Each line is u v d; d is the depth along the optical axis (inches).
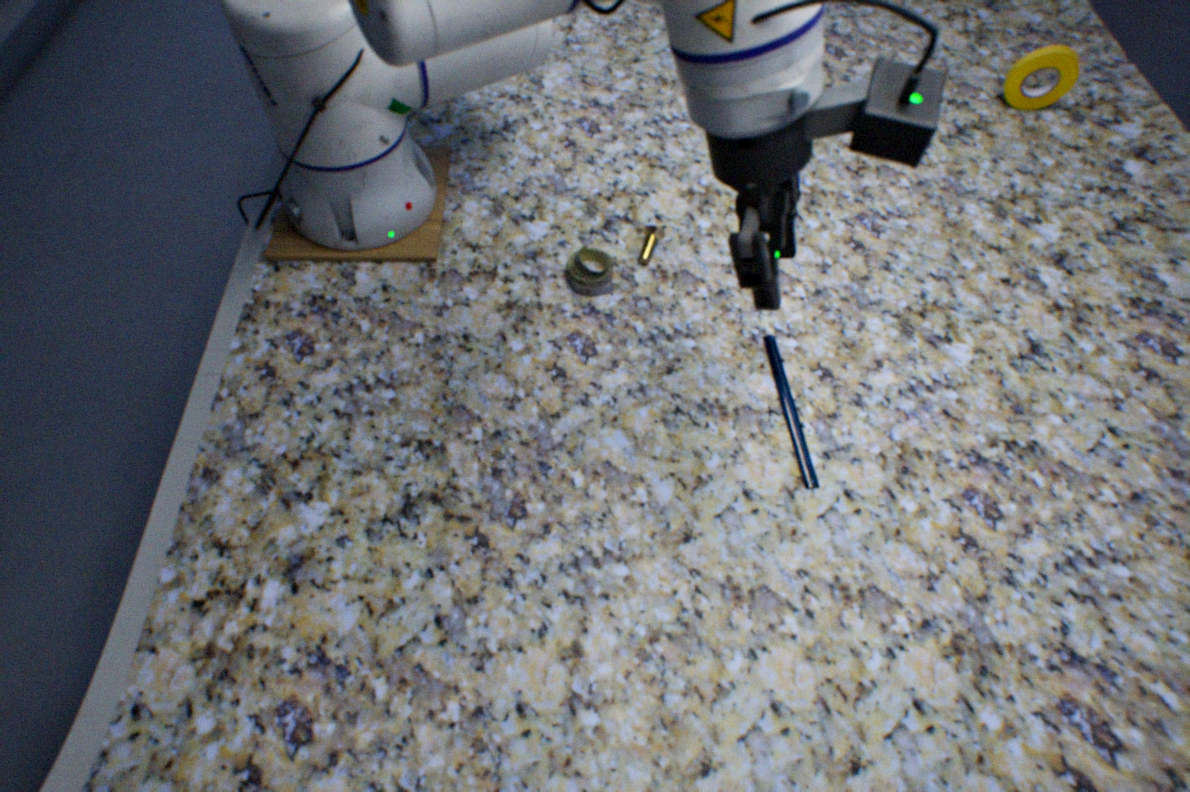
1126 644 25.41
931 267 35.20
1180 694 24.67
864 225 36.74
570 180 38.32
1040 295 34.32
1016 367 31.94
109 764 22.83
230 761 22.85
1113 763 23.43
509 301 33.62
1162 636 25.63
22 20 97.79
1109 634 25.56
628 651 24.94
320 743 23.19
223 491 28.04
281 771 22.72
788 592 26.18
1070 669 24.86
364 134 30.57
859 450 29.48
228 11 26.45
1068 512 28.10
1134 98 42.64
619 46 45.30
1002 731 23.72
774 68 16.76
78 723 23.58
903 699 24.21
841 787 22.73
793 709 23.99
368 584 26.10
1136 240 36.40
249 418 29.88
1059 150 40.30
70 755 23.11
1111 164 39.60
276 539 26.99
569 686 24.28
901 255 35.61
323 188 32.40
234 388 30.69
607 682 24.37
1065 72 40.18
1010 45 45.96
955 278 34.83
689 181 38.40
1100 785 23.09
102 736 23.36
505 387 30.93
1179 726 24.16
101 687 24.14
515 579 26.27
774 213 20.97
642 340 32.46
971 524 27.76
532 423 29.94
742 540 27.25
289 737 23.27
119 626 25.24
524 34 31.20
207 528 27.18
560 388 30.94
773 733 23.58
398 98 30.31
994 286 34.59
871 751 23.31
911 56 45.26
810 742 23.44
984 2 48.73
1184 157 39.69
